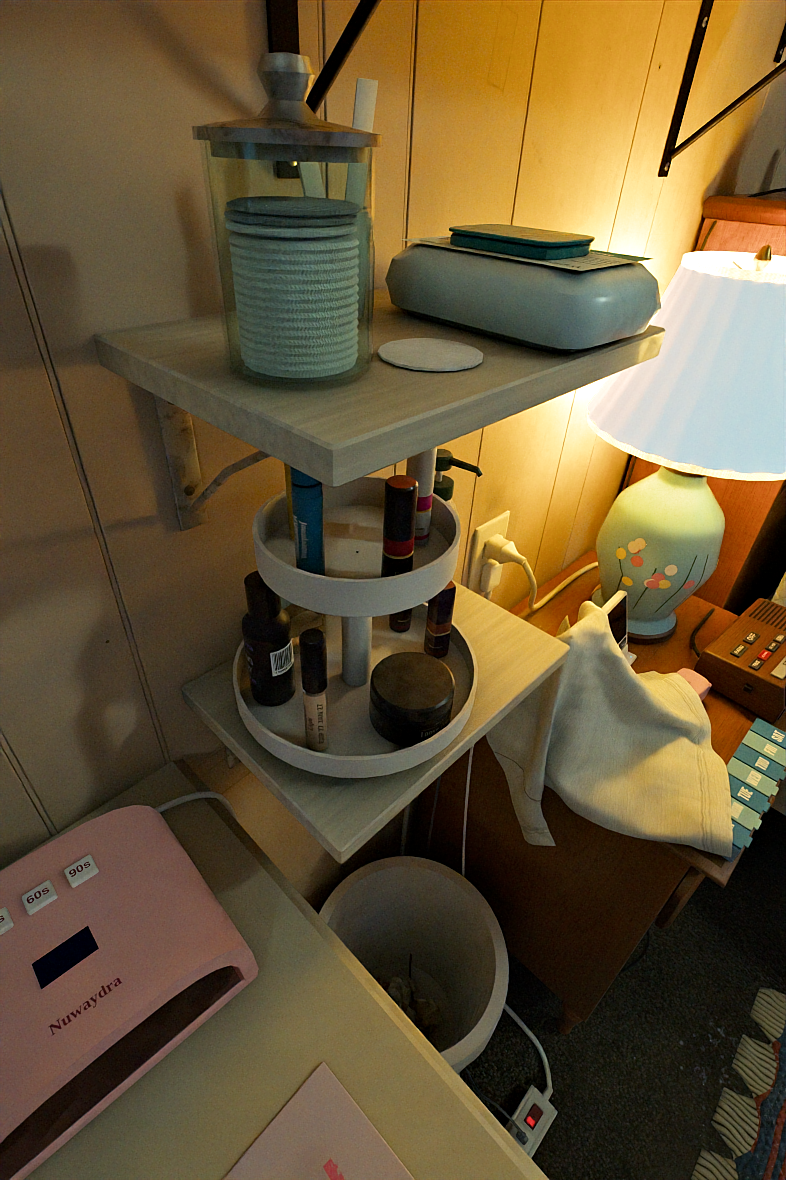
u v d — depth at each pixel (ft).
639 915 2.353
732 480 2.941
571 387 1.071
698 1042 3.265
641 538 2.516
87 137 0.948
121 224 1.037
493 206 1.675
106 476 1.221
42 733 1.388
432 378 0.932
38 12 0.845
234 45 1.038
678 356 2.065
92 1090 1.080
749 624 2.686
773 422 2.000
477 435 2.140
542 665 1.743
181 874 1.235
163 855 1.256
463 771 2.823
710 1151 2.905
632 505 2.560
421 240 1.206
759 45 2.334
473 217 1.639
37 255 0.971
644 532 2.505
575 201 1.936
